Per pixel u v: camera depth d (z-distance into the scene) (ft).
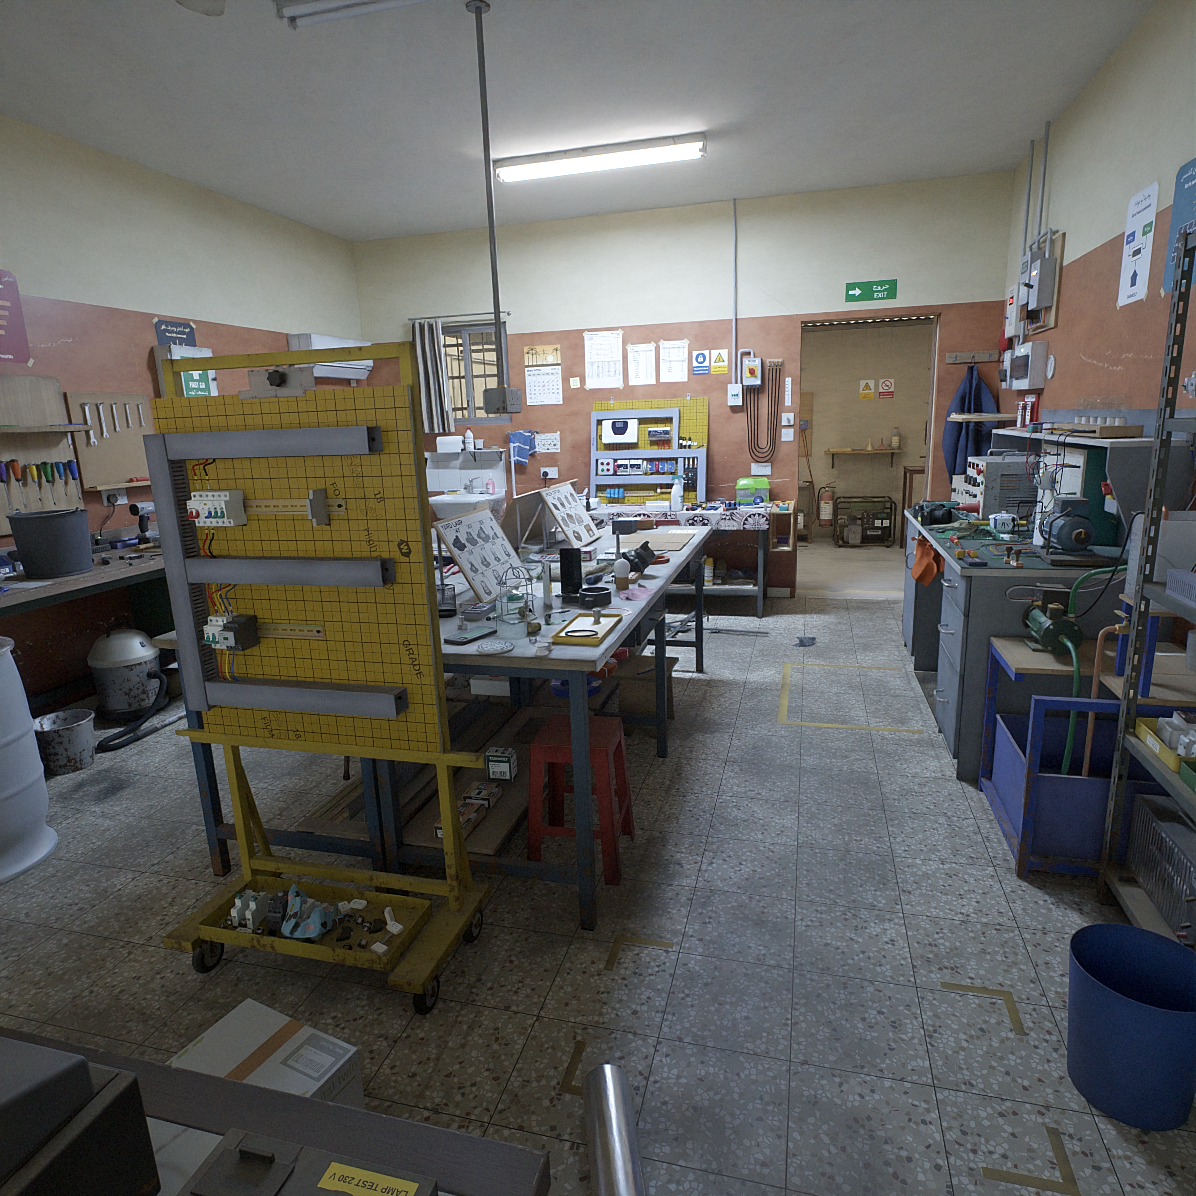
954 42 10.422
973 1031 5.789
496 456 20.731
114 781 10.530
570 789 8.686
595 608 7.548
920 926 6.987
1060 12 9.708
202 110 11.721
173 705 13.405
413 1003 6.042
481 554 8.827
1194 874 5.835
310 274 18.748
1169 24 9.144
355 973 6.654
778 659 14.688
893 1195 4.601
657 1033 5.886
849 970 6.472
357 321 20.736
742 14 9.496
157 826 9.276
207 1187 1.499
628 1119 4.850
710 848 8.376
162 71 10.406
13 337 11.801
